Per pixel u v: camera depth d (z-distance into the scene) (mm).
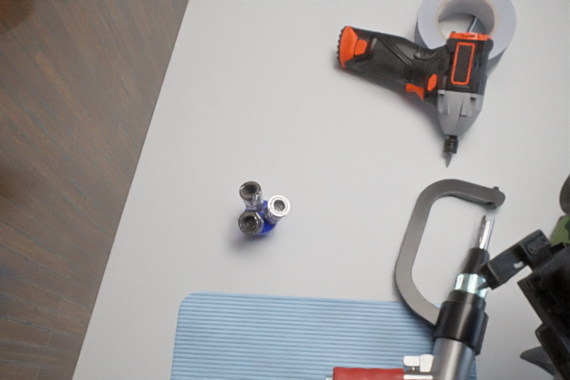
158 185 679
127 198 673
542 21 776
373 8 785
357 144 700
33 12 402
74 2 460
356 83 735
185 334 606
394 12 782
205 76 740
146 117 694
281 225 658
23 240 443
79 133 512
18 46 390
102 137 567
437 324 576
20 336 463
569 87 733
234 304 619
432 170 686
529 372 592
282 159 692
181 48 758
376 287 629
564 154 694
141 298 625
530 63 748
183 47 759
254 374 590
